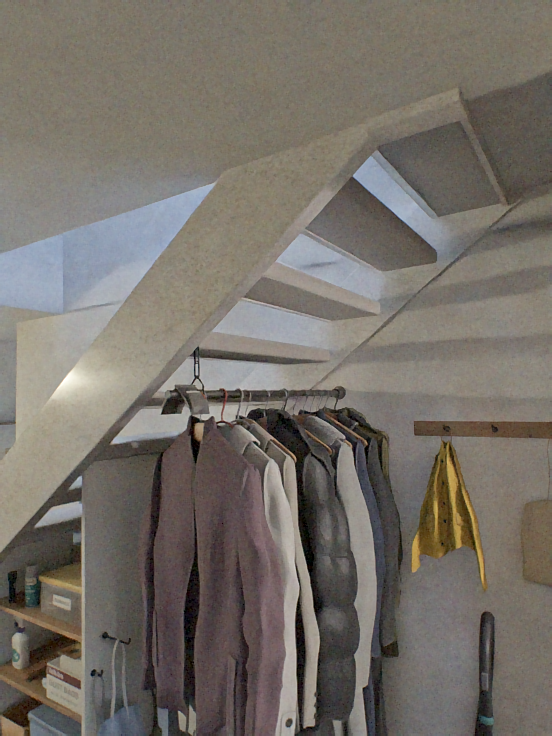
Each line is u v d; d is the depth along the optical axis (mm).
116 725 1726
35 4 755
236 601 1259
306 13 785
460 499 1860
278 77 941
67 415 1663
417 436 2042
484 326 1915
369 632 1610
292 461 1448
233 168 1306
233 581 1262
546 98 1288
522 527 1769
